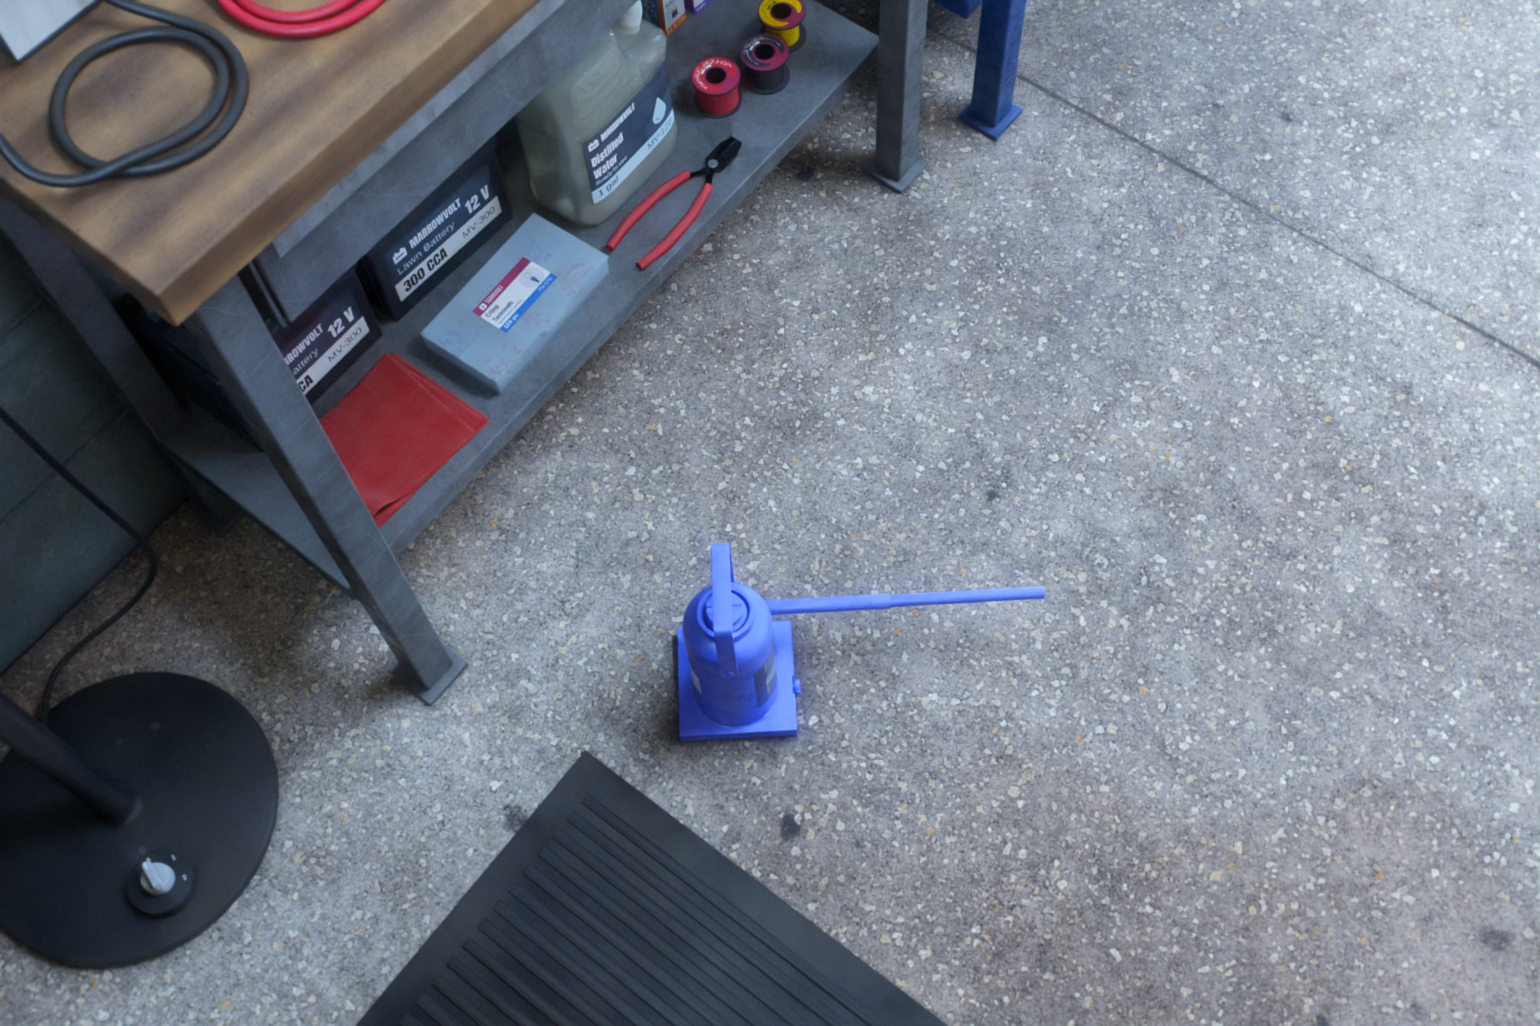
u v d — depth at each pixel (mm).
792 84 1975
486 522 1929
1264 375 1996
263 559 1914
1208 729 1784
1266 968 1662
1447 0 2276
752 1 2041
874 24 2284
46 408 1677
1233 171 2145
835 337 2039
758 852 1733
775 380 2011
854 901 1706
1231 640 1833
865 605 1762
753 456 1961
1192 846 1724
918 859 1725
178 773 1759
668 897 1707
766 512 1925
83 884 1707
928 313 2052
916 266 2087
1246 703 1797
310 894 1725
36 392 1653
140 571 1911
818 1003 1652
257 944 1702
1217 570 1874
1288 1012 1641
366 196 1237
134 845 1719
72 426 1724
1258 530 1896
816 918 1699
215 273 1092
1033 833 1735
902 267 2087
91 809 1735
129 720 1795
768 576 1886
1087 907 1696
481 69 1223
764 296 2071
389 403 1769
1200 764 1766
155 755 1768
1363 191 2123
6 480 1687
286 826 1761
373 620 1698
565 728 1805
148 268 1067
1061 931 1685
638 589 1882
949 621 1853
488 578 1894
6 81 1147
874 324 2046
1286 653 1823
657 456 1965
